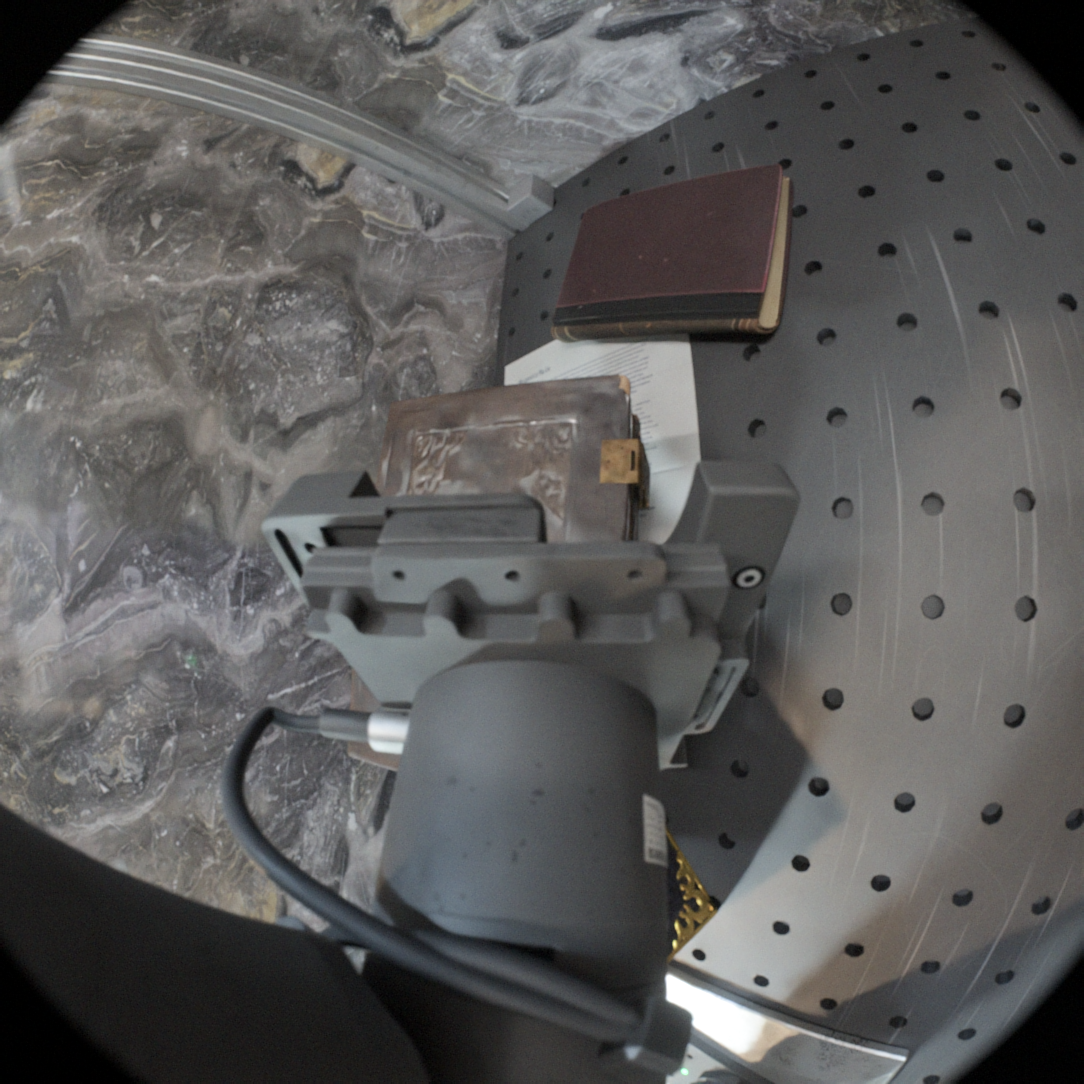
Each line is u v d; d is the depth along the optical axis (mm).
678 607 73
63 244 177
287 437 328
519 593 78
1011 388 149
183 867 238
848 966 160
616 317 316
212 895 249
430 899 54
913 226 179
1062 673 121
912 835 162
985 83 110
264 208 293
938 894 140
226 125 249
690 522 98
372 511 83
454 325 438
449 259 431
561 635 77
